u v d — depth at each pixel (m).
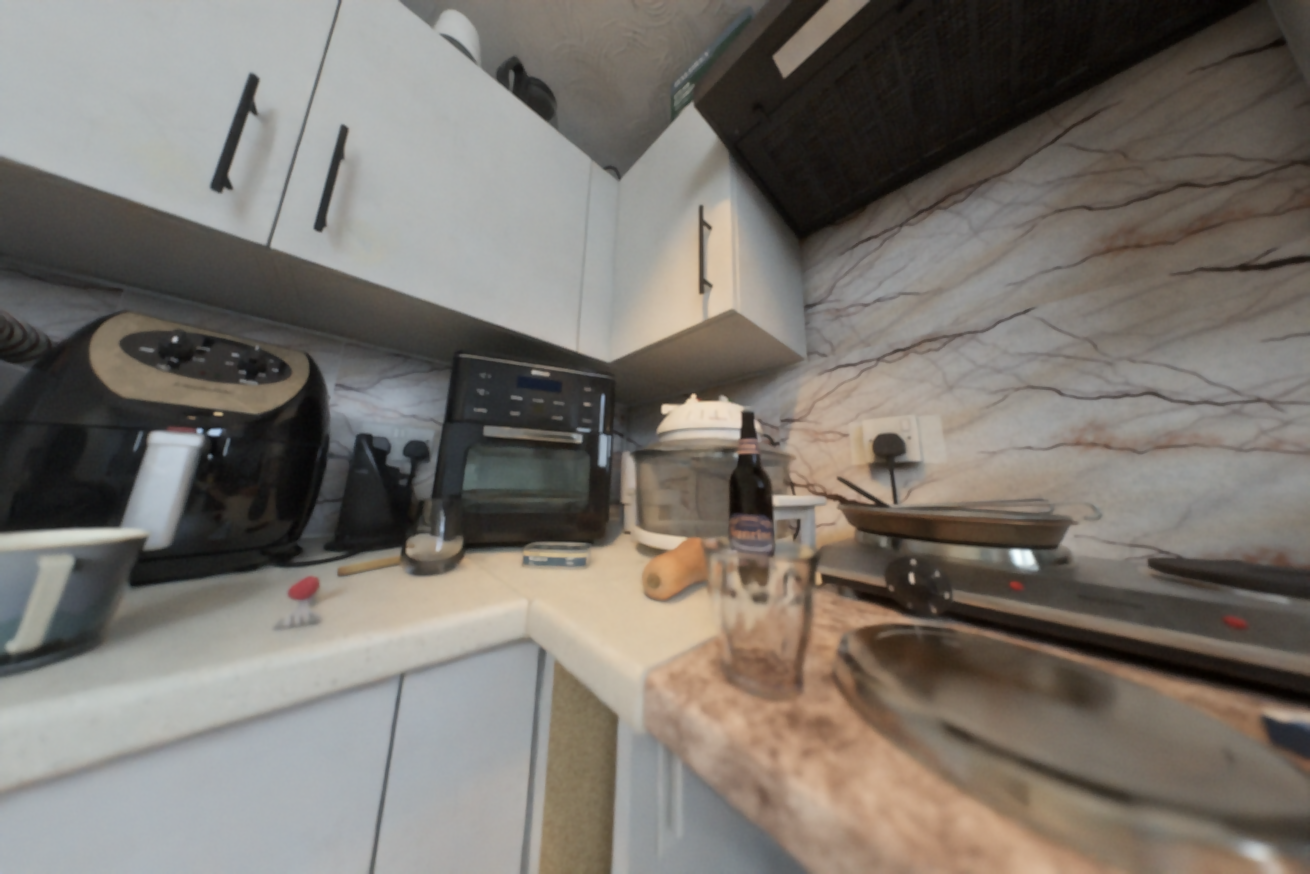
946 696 0.180
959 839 0.125
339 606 0.323
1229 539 0.383
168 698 0.202
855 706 0.196
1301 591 0.246
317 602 0.331
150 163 0.397
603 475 0.657
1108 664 0.262
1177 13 0.434
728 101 0.549
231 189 0.438
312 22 0.520
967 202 0.608
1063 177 0.524
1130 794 0.123
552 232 0.780
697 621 0.315
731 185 0.630
